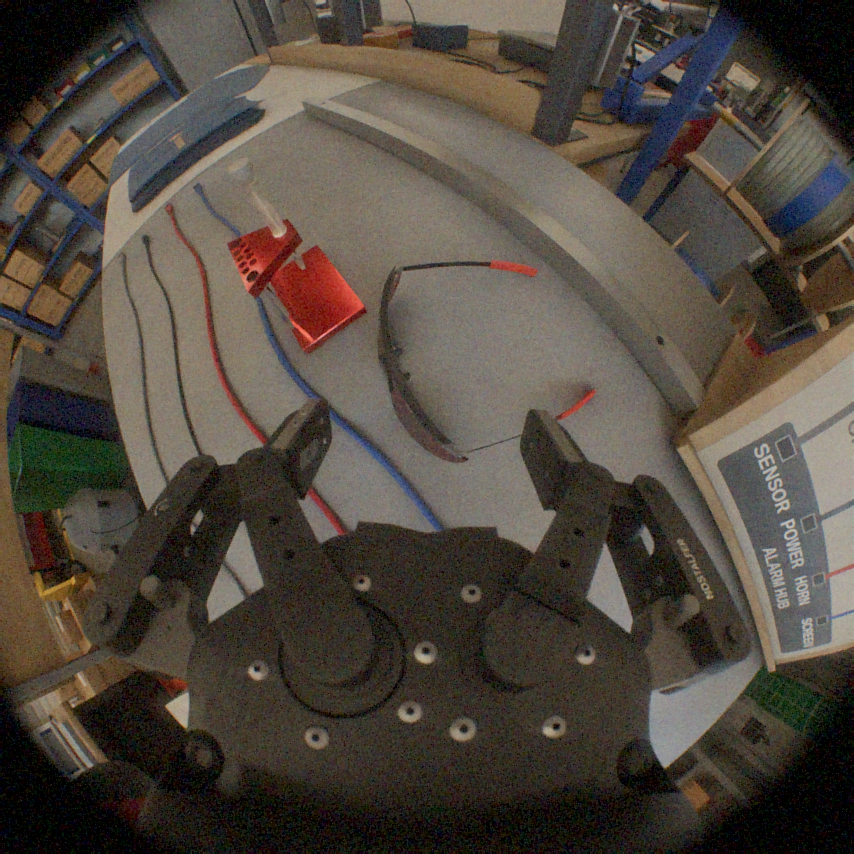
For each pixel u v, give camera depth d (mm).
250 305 242
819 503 95
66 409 804
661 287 234
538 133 271
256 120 329
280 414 222
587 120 291
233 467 74
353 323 233
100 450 959
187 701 308
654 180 1391
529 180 261
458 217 251
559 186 259
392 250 245
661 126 250
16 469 518
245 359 232
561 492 82
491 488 208
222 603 195
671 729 143
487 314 231
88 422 942
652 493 65
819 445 93
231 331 238
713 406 199
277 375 228
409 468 212
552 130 252
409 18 543
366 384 224
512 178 262
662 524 55
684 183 846
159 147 308
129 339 247
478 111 299
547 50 288
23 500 481
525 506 204
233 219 268
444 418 217
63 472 679
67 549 1040
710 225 907
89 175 741
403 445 215
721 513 168
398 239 247
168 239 274
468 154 272
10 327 443
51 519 1081
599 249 242
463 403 219
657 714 153
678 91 170
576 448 93
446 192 258
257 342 234
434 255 242
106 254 290
